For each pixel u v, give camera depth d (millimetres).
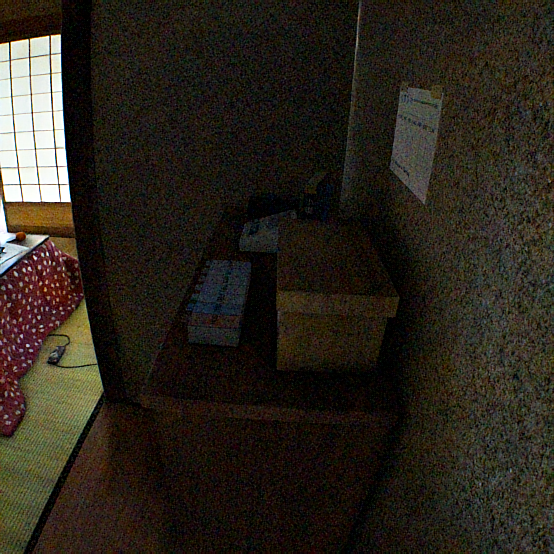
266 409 482
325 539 647
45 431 1443
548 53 233
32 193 3175
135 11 997
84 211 1259
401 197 632
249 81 1082
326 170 1186
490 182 341
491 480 285
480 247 359
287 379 529
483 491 293
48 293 2132
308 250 596
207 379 521
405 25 597
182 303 689
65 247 3076
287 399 495
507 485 260
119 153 1191
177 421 518
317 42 1022
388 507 534
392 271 663
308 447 527
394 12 660
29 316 1953
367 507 643
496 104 323
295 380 528
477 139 366
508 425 277
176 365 542
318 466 546
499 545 247
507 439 275
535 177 267
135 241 1322
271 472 557
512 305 296
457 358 390
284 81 1077
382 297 481
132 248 1334
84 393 1670
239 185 1221
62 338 2014
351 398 500
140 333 1488
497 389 304
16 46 2611
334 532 634
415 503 438
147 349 1520
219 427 518
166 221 1285
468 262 384
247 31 1018
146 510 1191
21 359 1754
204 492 592
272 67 1061
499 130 321
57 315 2128
